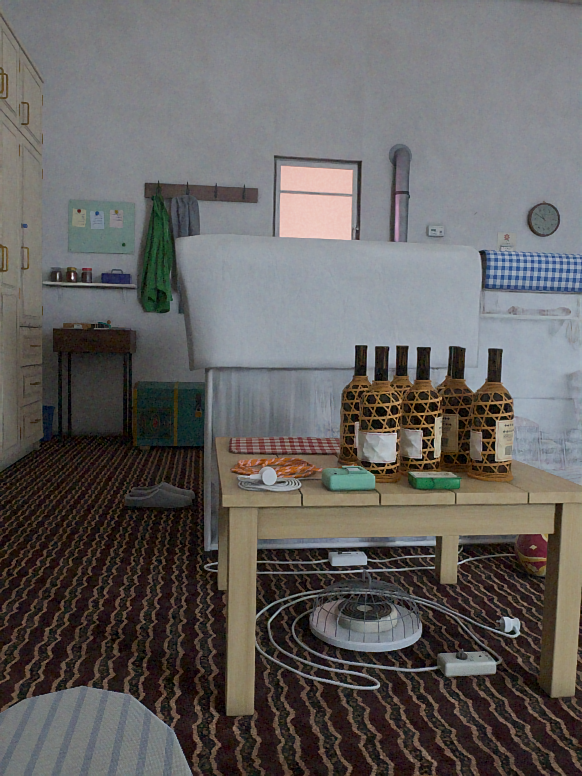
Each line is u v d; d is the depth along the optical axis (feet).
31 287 12.400
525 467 5.046
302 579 6.499
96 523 8.274
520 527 4.298
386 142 16.013
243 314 6.761
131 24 15.039
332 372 16.264
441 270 7.047
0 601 5.766
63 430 15.523
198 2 15.195
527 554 6.598
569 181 16.699
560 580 4.311
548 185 16.633
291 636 5.233
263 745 3.801
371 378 7.212
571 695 4.387
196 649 4.972
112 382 15.589
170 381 15.765
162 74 15.212
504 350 7.384
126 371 14.417
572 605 4.337
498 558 7.266
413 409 4.547
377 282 6.965
